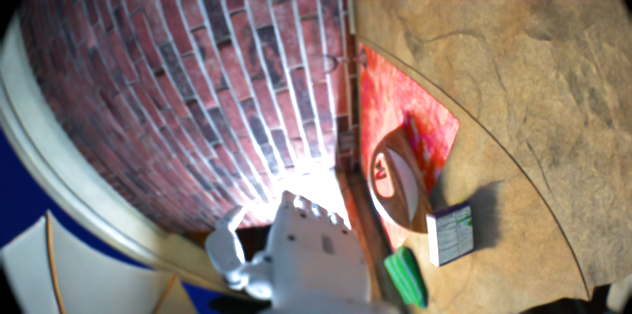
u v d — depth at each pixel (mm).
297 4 524
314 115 842
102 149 696
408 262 490
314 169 1084
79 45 319
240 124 805
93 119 565
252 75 672
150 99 623
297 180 1124
